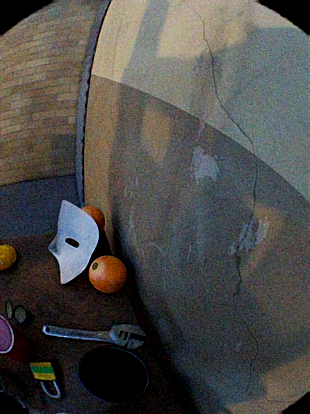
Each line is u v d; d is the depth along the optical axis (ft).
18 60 3.246
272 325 0.402
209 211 0.631
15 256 1.330
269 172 0.404
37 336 0.961
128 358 0.702
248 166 0.460
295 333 0.323
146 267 1.228
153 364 1.011
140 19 0.838
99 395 0.506
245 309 0.504
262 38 0.268
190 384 0.843
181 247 0.817
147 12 0.732
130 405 0.732
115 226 1.851
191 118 0.638
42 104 4.847
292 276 0.360
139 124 1.060
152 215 1.045
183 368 0.910
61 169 6.671
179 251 0.835
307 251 0.324
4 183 5.860
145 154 1.034
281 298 0.386
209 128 0.568
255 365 0.431
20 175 6.029
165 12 0.579
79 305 1.242
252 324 0.473
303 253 0.334
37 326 1.019
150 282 1.199
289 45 0.208
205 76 0.521
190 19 0.464
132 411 0.691
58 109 5.225
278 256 0.401
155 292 1.145
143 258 1.256
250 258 0.487
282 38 0.210
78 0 2.213
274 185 0.396
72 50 3.984
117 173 1.579
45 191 6.057
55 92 4.784
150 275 1.183
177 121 0.719
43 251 1.505
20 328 0.952
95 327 1.146
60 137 5.896
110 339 1.073
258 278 0.461
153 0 0.620
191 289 0.777
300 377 0.237
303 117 0.280
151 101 0.890
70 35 3.509
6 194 5.563
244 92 0.409
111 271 1.237
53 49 3.646
